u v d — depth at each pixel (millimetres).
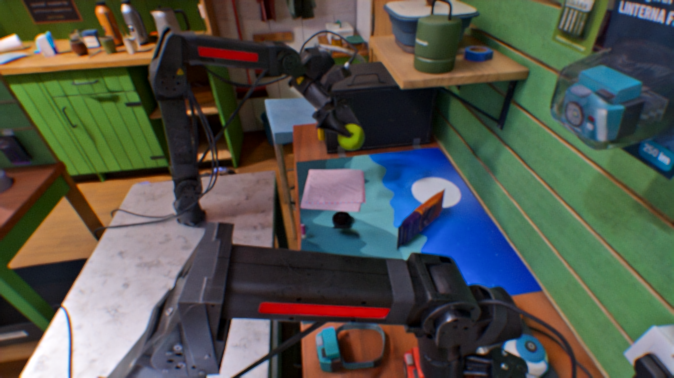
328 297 289
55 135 2248
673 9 275
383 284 313
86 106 2158
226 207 900
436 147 1159
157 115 2298
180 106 686
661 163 332
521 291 703
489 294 394
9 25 2297
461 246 805
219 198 930
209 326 259
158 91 646
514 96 736
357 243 821
